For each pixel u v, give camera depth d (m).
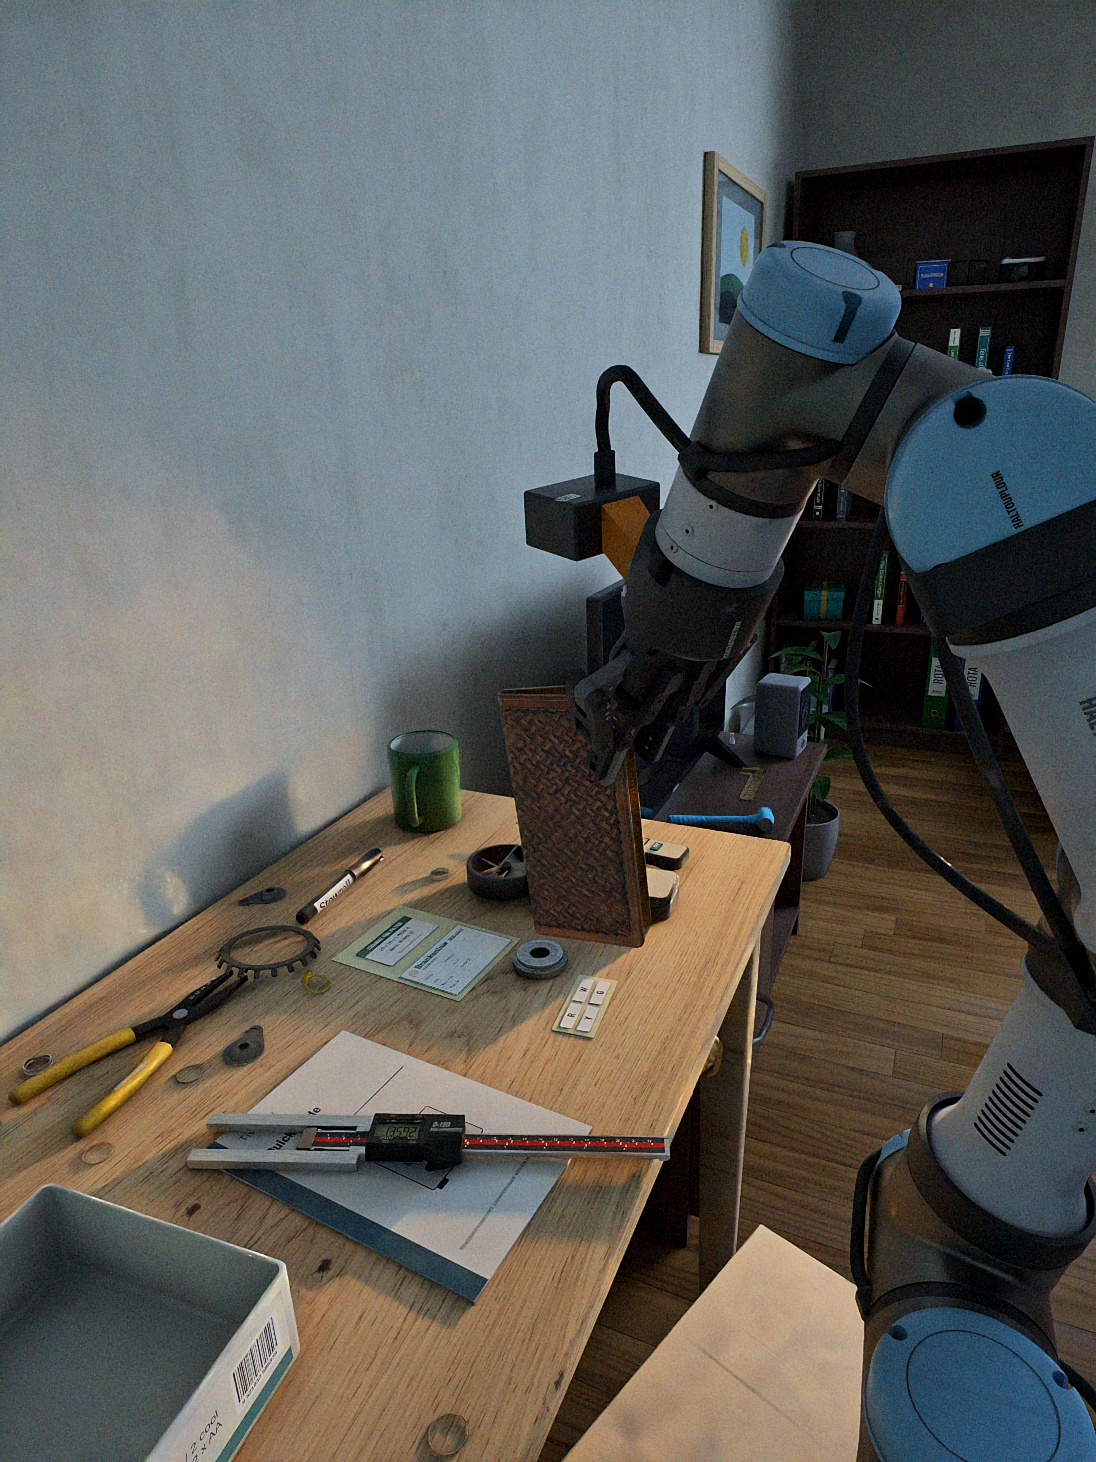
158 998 0.753
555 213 1.426
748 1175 1.506
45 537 0.706
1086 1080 0.414
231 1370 0.413
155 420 0.787
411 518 1.161
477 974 0.769
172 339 0.793
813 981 1.991
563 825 0.609
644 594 0.460
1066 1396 0.384
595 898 0.623
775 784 1.807
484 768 1.427
